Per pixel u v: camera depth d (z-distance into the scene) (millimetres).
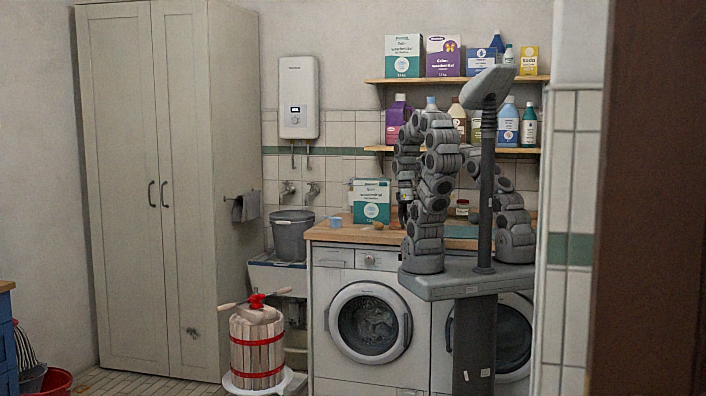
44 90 2805
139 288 3021
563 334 842
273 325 2508
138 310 3044
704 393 674
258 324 2532
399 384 2679
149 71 2809
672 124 630
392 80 2839
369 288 2605
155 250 2950
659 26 619
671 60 621
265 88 3304
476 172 2366
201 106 2760
